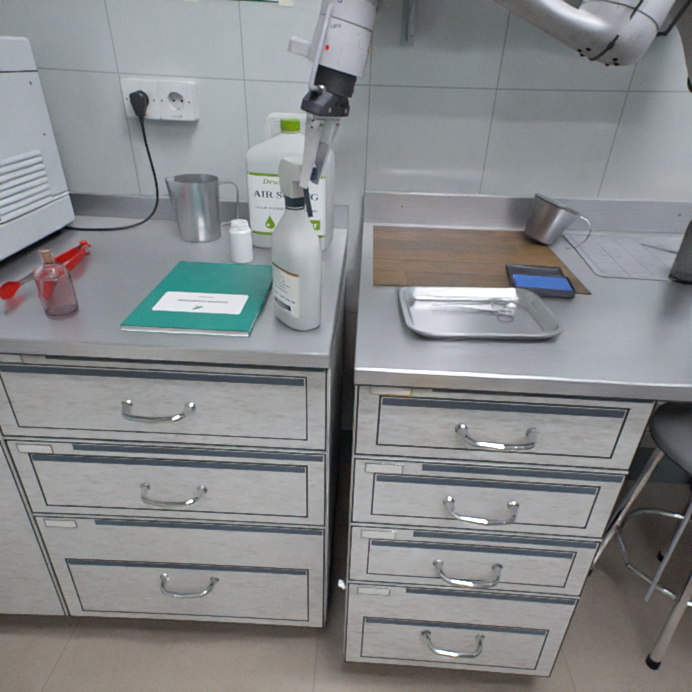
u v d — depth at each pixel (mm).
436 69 1202
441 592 1002
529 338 804
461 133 1267
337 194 1352
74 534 1069
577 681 1217
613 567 1487
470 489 867
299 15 1163
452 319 866
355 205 1364
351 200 1358
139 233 1276
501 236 1276
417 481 862
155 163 1335
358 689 1182
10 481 1000
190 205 1180
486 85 1214
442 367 732
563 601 997
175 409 898
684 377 730
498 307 914
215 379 862
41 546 1092
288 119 1117
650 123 1242
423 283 997
